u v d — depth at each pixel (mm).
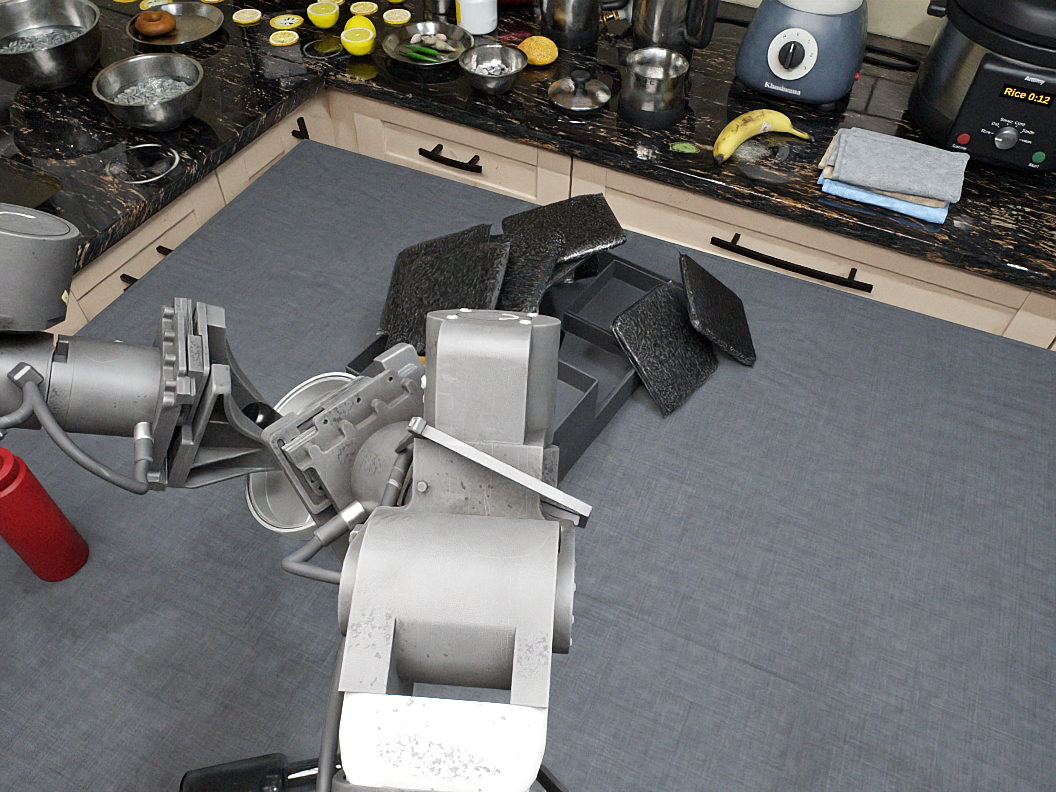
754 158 1306
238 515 911
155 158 1281
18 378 428
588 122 1370
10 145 1299
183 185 1264
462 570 266
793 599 853
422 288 900
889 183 1190
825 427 1007
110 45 1523
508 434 312
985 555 891
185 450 497
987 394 1046
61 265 433
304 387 623
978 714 777
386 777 245
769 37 1363
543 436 326
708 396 1037
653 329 1010
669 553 887
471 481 315
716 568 876
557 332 337
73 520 903
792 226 1284
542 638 258
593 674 797
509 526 282
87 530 895
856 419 1016
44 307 434
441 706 252
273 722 763
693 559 883
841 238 1259
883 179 1193
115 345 480
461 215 1278
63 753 742
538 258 876
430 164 1556
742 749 753
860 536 905
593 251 898
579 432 917
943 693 790
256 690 782
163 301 1138
